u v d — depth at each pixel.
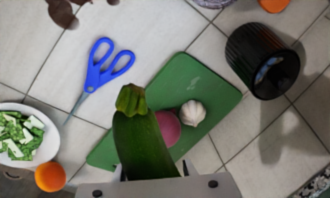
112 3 0.403
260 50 0.412
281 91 0.414
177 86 0.529
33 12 0.375
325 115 0.447
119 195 0.151
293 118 0.500
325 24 0.506
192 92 0.549
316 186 0.395
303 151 0.457
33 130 0.490
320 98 0.467
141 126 0.184
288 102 0.523
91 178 0.668
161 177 0.196
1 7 0.352
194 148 0.677
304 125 0.475
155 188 0.156
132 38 0.452
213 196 0.144
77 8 0.393
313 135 0.453
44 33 0.403
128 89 0.182
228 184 0.154
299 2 0.479
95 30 0.426
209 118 0.612
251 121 0.578
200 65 0.510
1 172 0.832
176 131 0.513
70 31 0.414
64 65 0.451
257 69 0.412
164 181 0.163
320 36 0.509
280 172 0.478
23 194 0.938
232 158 0.579
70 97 0.496
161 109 0.558
